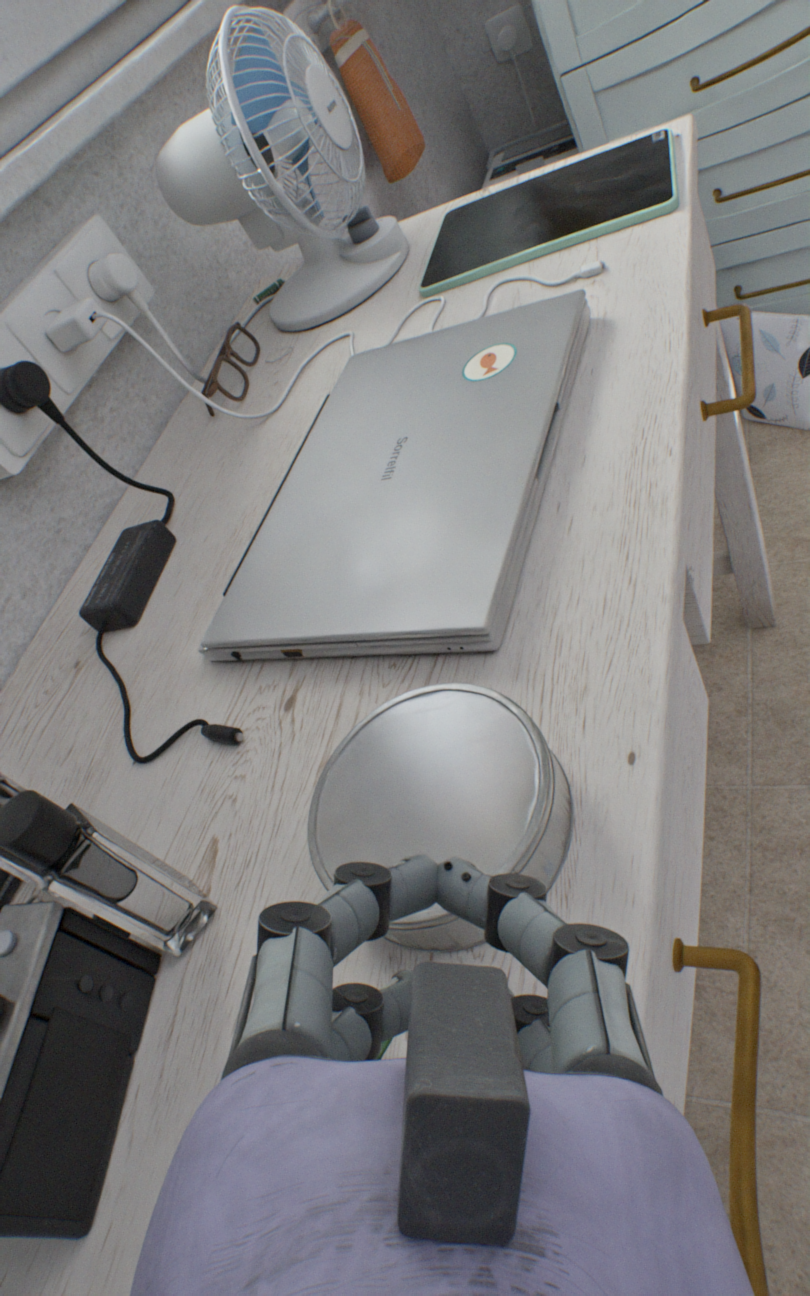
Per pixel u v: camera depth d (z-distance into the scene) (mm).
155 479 776
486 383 551
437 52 1613
